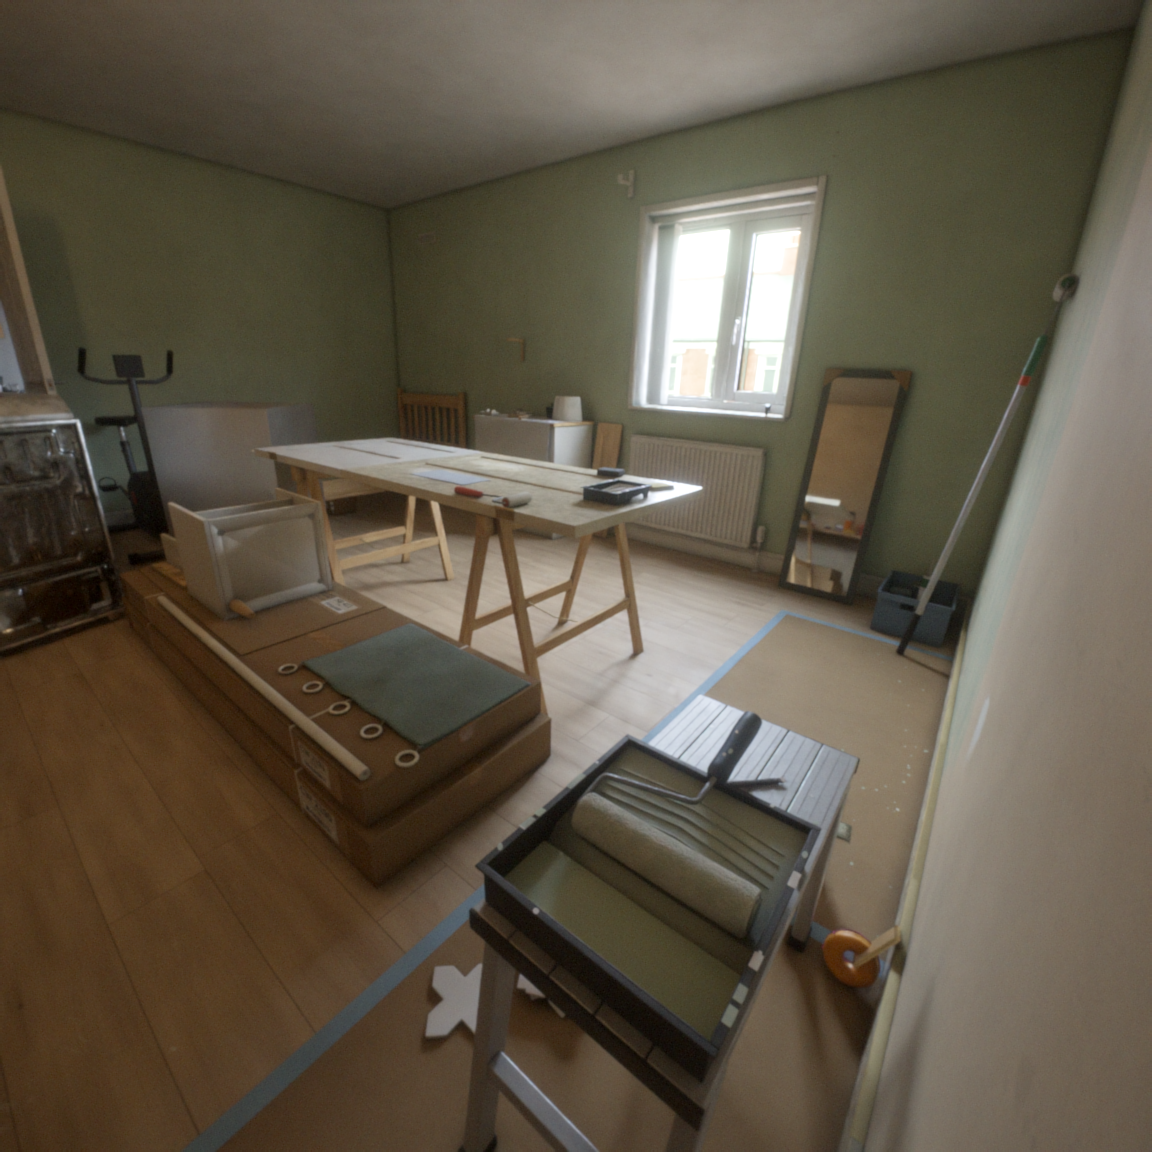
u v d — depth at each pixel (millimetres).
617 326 3478
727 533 3277
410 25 2079
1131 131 1168
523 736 1469
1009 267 2224
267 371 4143
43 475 1998
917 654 2299
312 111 2815
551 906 599
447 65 2361
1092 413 743
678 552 3566
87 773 1442
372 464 2172
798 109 2546
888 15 1890
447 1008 933
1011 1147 271
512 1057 873
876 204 2458
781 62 2234
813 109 2508
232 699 1552
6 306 2840
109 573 2272
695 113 2723
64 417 2021
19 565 1977
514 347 4070
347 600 2009
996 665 990
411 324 4748
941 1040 494
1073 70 1944
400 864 1201
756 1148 768
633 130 2948
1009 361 2307
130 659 2021
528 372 4047
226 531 1744
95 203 3124
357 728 1300
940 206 2313
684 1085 453
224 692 1589
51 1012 889
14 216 2872
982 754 827
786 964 1034
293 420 2817
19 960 966
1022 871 425
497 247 3925
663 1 1895
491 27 2082
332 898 1135
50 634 2101
